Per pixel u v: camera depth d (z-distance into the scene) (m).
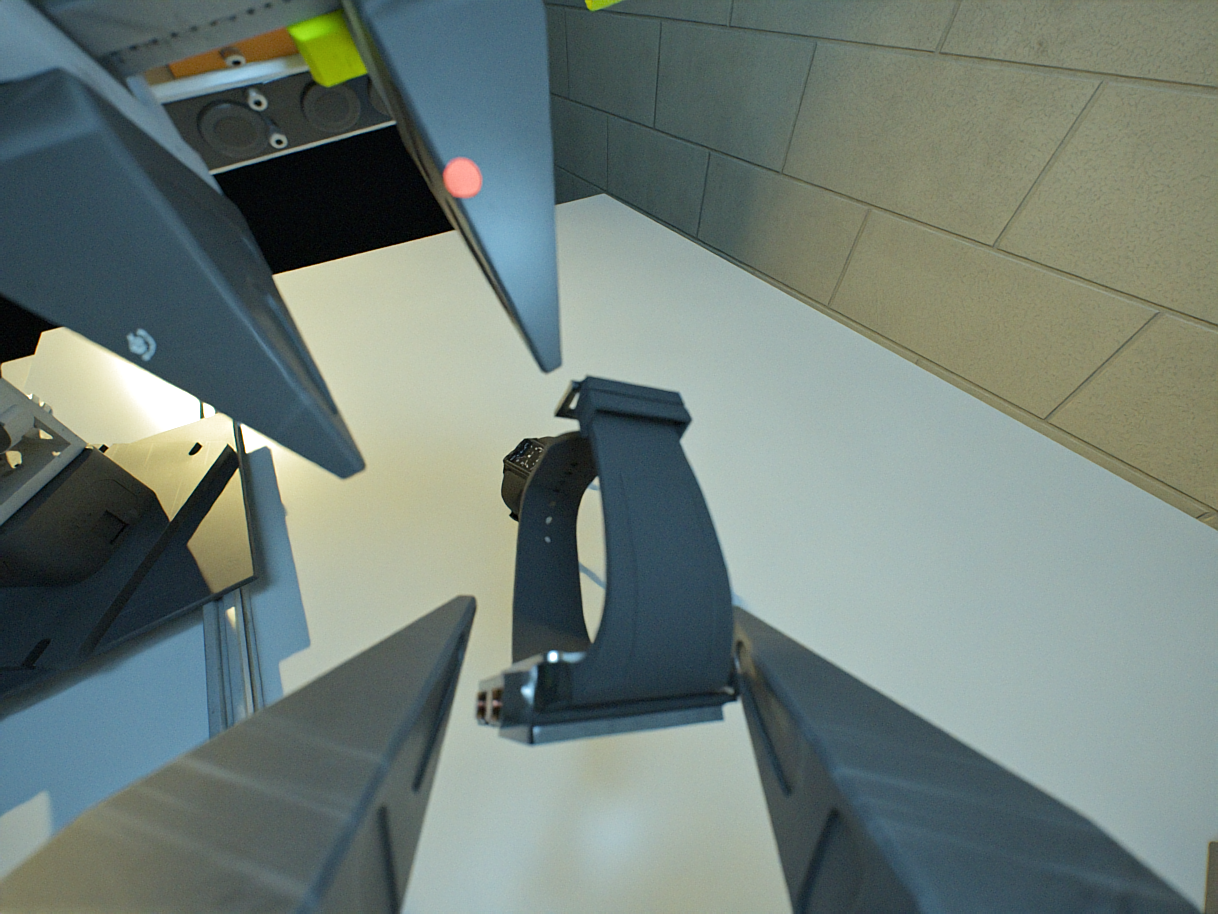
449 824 0.241
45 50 0.052
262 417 0.069
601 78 1.177
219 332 0.064
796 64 0.772
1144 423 0.605
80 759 0.261
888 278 0.797
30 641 0.272
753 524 0.369
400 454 0.420
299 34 0.080
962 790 0.051
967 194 0.656
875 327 0.855
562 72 1.299
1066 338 0.634
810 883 0.058
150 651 0.301
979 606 0.323
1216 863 0.227
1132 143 0.514
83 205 0.056
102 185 0.056
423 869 0.230
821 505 0.382
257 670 0.290
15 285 0.056
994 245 0.656
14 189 0.054
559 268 0.668
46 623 0.279
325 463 0.073
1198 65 0.458
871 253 0.803
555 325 0.081
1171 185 0.504
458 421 0.449
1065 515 0.375
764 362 0.515
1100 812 0.245
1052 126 0.559
